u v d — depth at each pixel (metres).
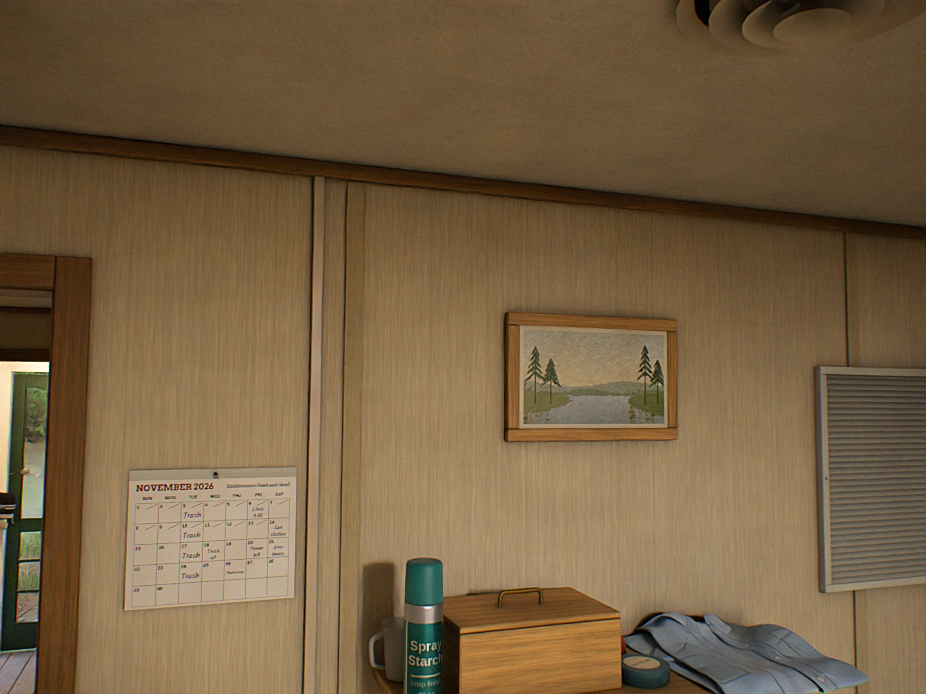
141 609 1.296
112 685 1.274
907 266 1.926
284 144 1.342
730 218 1.734
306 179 1.434
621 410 1.609
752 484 1.728
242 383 1.373
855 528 1.805
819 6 0.804
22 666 5.258
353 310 1.442
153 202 1.342
